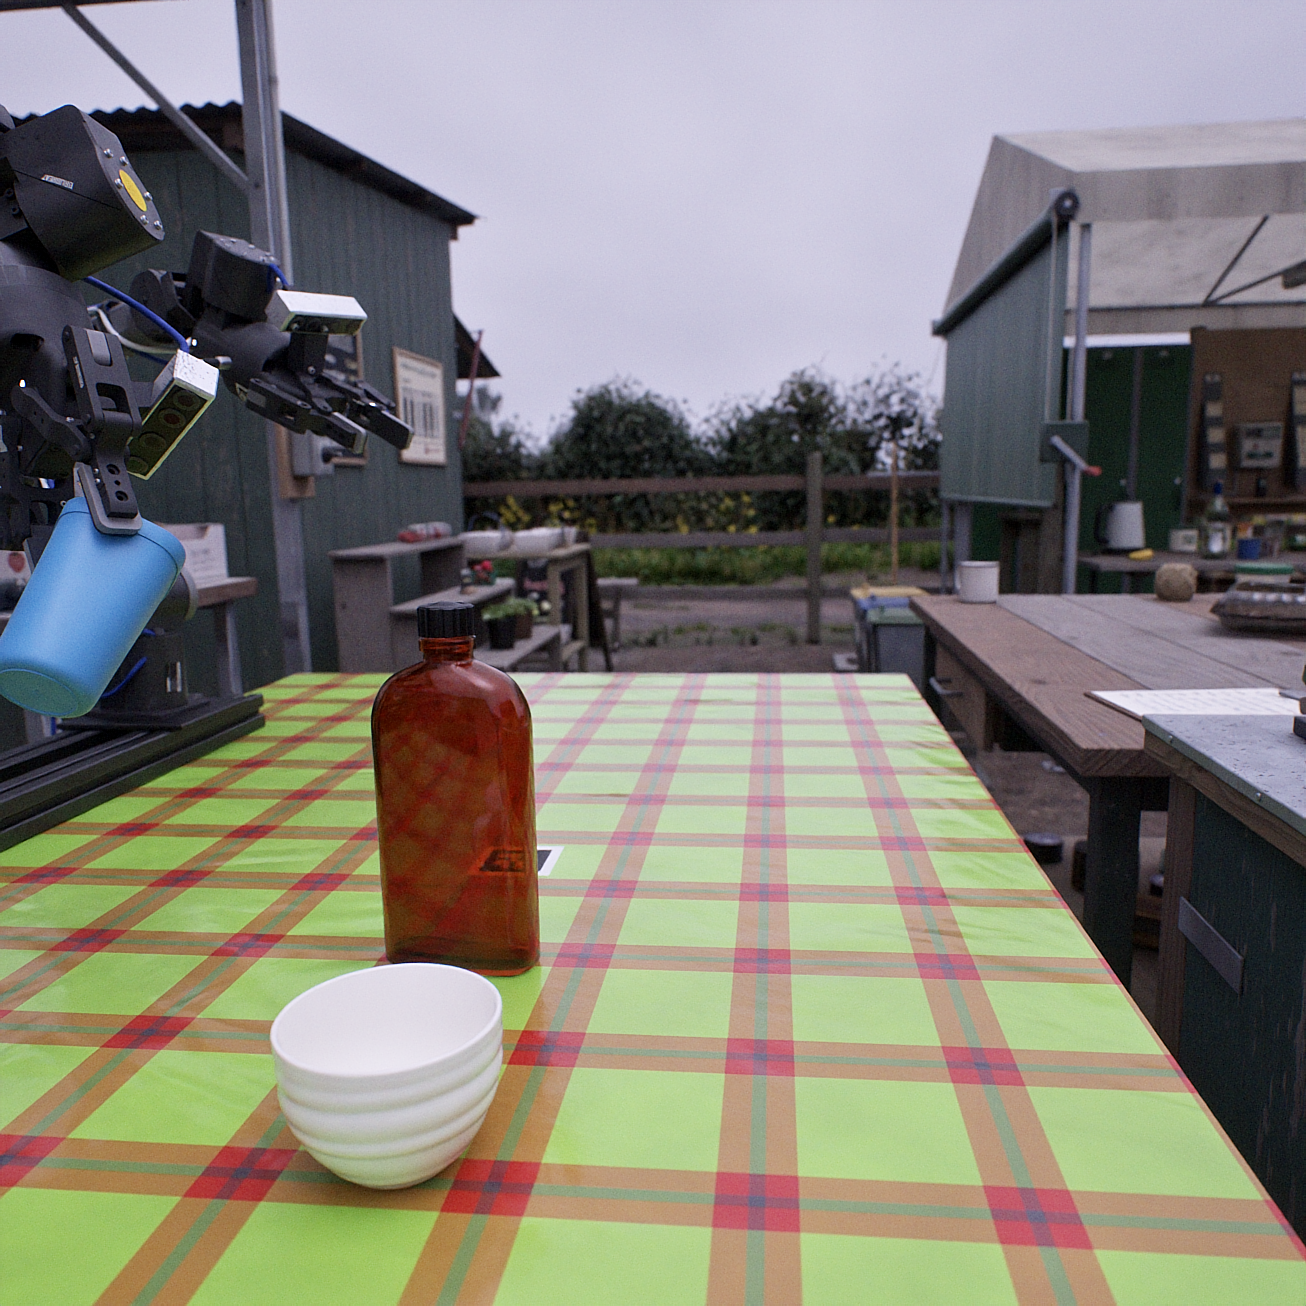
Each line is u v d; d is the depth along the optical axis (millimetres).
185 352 655
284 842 843
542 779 1012
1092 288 6075
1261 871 736
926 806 907
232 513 3709
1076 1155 436
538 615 5881
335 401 949
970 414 5483
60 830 883
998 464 4767
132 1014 568
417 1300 364
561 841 834
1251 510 6258
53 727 1151
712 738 1164
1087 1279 368
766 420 13860
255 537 3715
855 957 621
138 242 600
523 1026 548
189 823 896
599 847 818
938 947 632
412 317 4969
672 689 1448
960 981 589
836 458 12927
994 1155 436
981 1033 533
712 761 1067
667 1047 525
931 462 13965
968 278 5545
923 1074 497
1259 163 3457
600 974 605
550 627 4695
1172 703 1173
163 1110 479
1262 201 3471
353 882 754
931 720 1233
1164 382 5859
